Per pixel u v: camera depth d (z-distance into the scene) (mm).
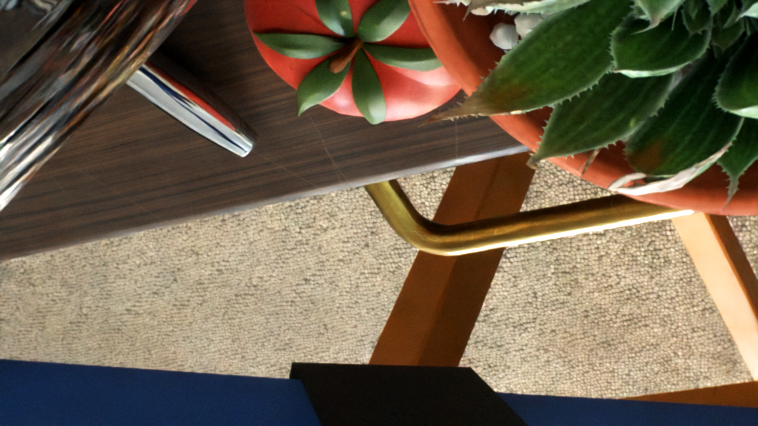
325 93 355
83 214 488
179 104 421
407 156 424
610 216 424
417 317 710
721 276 1012
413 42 342
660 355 1282
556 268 1253
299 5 343
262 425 91
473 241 448
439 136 415
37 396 95
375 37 342
